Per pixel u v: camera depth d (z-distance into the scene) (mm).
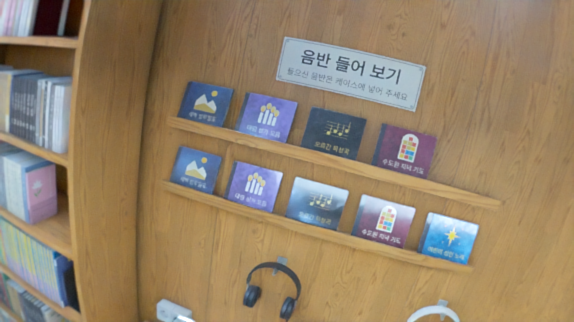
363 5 885
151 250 1256
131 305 1292
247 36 983
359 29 904
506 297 970
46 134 899
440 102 898
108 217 1062
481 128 885
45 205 1078
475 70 853
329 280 1101
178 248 1219
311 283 1119
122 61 932
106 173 1006
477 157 905
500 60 828
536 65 803
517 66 819
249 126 1003
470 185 927
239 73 1013
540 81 810
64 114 876
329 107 975
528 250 921
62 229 1062
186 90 1046
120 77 947
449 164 930
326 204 1016
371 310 1092
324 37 932
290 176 1050
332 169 1014
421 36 868
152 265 1274
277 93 1001
